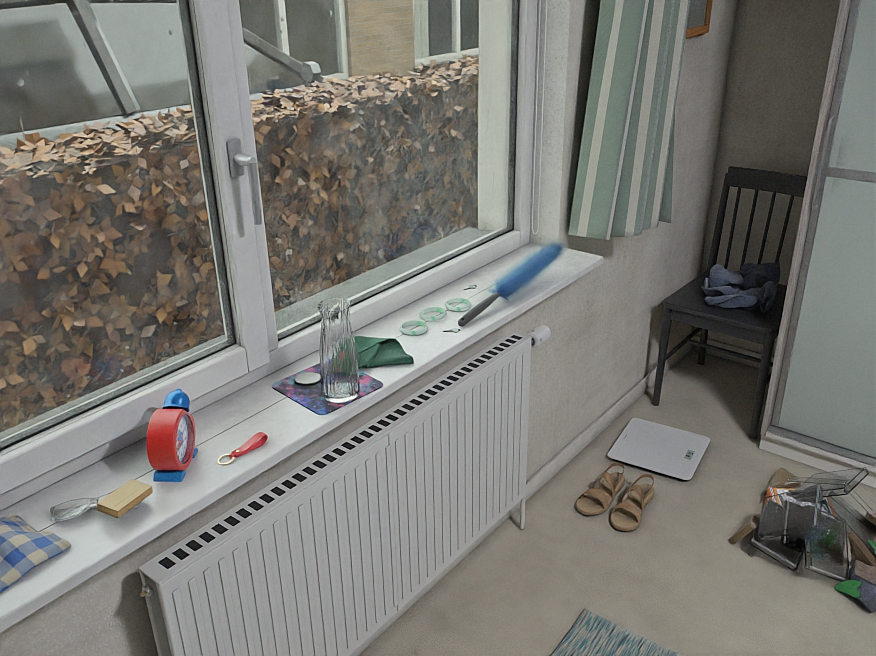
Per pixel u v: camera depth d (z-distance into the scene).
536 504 2.707
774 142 3.171
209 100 1.468
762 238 3.332
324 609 1.812
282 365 1.804
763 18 3.042
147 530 1.319
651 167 2.405
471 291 2.184
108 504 1.323
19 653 1.352
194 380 1.592
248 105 1.552
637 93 2.256
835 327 2.683
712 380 3.439
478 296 2.153
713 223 3.439
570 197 2.444
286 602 1.699
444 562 2.195
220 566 1.517
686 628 2.216
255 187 1.515
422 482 2.003
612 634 2.188
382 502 1.883
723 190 3.236
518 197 2.421
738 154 3.274
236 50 1.499
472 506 2.235
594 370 2.918
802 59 3.008
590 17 2.267
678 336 3.537
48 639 1.389
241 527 1.542
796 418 2.880
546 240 2.480
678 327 3.507
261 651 1.681
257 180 1.513
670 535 2.558
